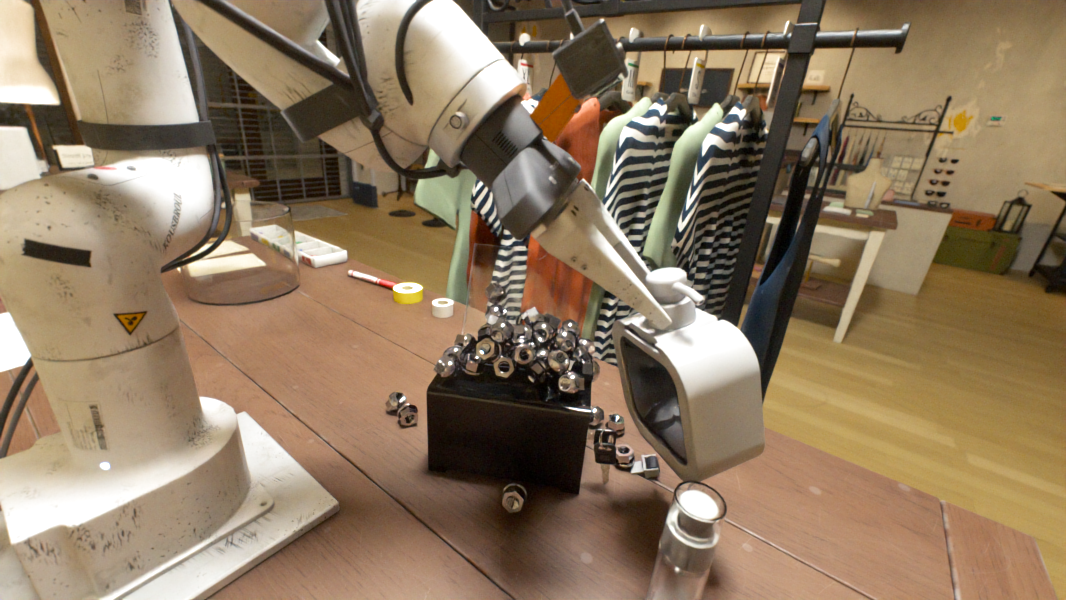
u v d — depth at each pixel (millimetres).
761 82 5610
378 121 276
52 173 1968
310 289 882
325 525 396
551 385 449
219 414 394
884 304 3426
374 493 433
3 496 301
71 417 299
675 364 294
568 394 423
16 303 267
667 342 311
